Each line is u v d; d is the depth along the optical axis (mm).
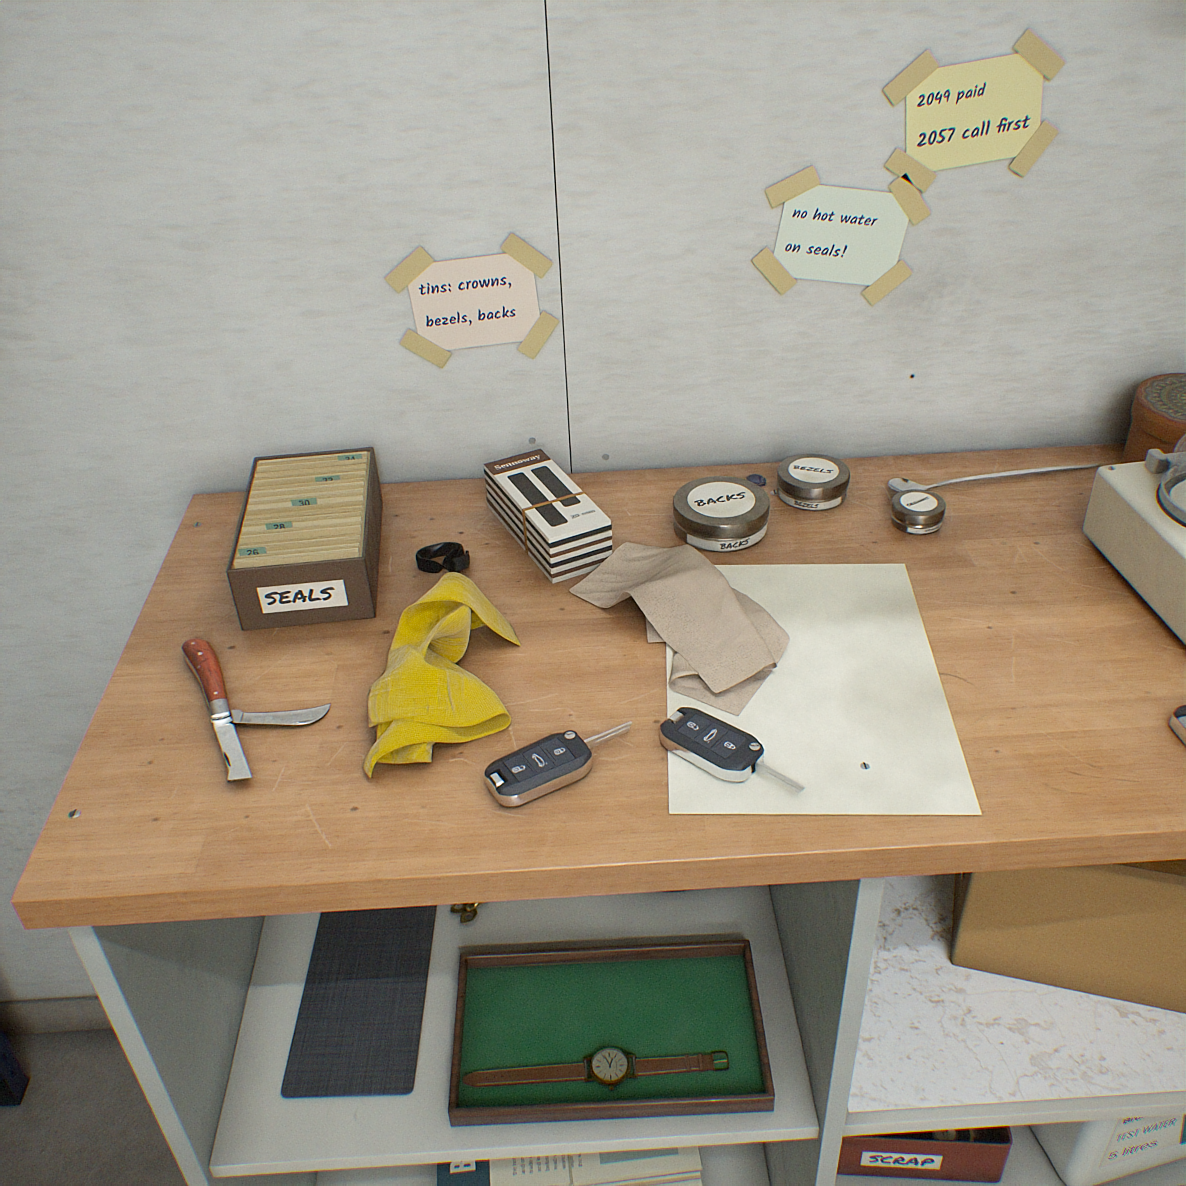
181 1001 979
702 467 1174
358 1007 1143
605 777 827
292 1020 1137
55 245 1027
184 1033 981
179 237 1028
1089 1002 1120
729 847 771
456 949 1197
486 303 1075
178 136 978
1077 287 1095
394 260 1049
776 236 1053
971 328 1114
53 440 1138
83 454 1148
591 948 1166
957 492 1118
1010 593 985
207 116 970
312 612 978
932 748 837
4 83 948
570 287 1072
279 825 801
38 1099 1598
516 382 1125
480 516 1114
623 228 1042
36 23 924
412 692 855
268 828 799
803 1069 1075
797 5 942
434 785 827
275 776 840
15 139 974
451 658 924
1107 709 865
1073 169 1030
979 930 1114
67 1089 1608
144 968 903
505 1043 1102
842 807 795
